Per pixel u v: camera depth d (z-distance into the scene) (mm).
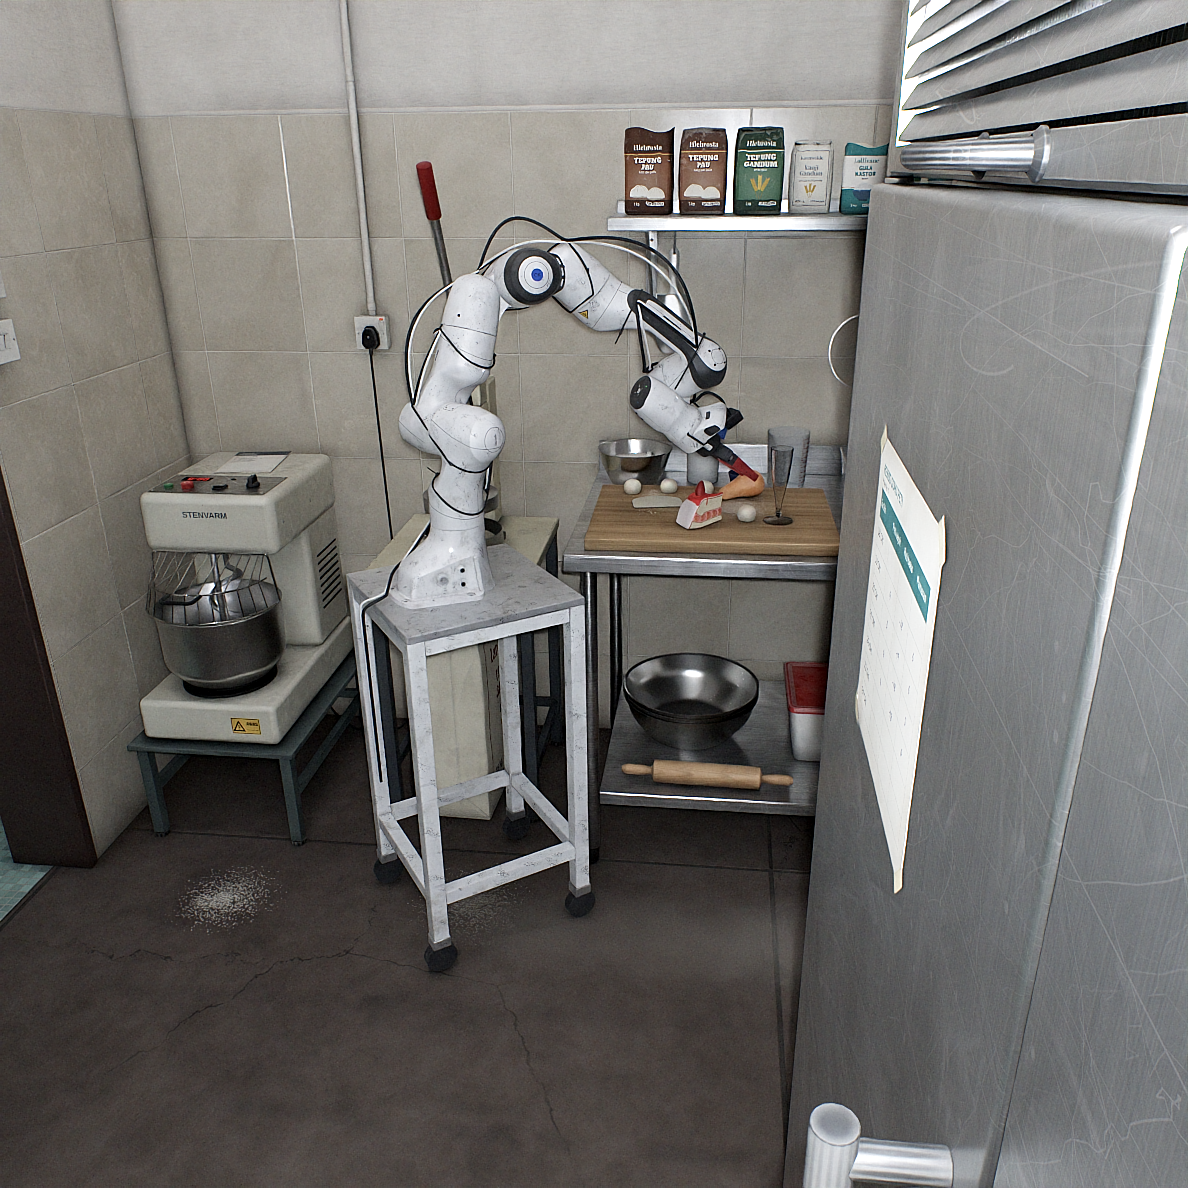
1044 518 346
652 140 2409
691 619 3036
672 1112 1910
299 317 2817
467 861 2607
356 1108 1925
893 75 2429
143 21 2573
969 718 435
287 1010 2151
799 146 2392
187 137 2665
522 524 2826
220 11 2544
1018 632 370
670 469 2830
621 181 2585
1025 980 352
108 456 2611
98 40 2516
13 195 2228
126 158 2641
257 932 2372
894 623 618
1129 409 278
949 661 475
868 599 722
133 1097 1953
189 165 2692
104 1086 1977
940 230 531
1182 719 240
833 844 875
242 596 2750
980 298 443
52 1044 2073
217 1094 1957
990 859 395
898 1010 566
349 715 3003
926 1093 490
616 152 2560
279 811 2818
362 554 3079
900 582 603
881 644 662
